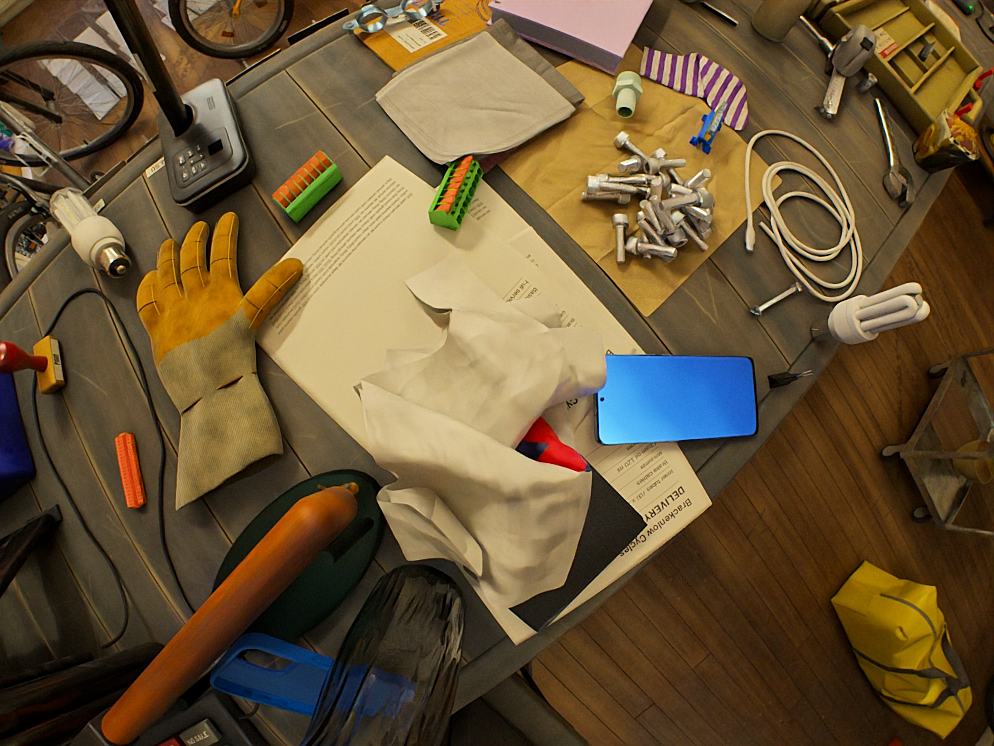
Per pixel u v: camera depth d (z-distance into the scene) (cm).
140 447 29.1
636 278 33.7
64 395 29.0
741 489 120.2
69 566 26.8
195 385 28.0
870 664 100.9
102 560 27.2
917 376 131.8
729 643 112.4
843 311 29.0
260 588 15.9
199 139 30.3
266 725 26.3
